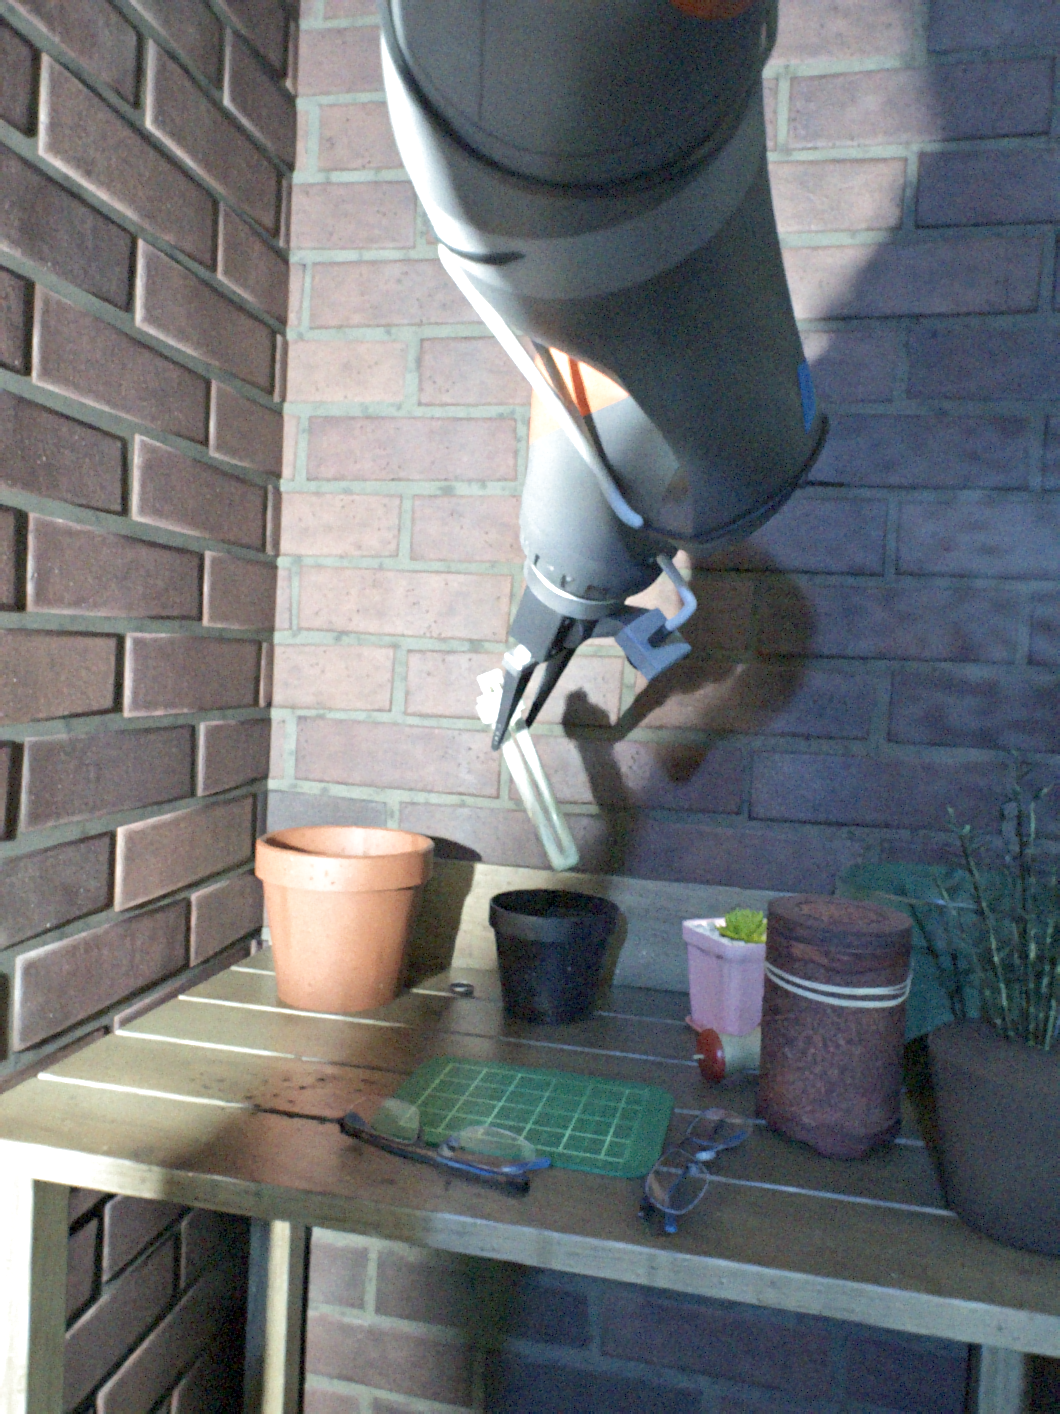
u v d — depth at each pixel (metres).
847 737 0.930
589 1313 0.994
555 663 0.759
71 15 0.701
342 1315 1.048
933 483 0.908
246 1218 1.056
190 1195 0.582
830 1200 0.585
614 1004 0.903
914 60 0.906
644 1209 0.550
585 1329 0.994
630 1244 0.531
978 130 0.894
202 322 0.878
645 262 0.380
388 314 1.009
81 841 0.762
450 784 1.008
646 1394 0.982
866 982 0.632
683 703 0.958
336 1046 0.776
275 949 0.867
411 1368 1.032
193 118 0.849
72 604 0.735
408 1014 0.852
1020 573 0.895
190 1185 0.582
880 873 0.857
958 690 0.909
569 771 0.983
